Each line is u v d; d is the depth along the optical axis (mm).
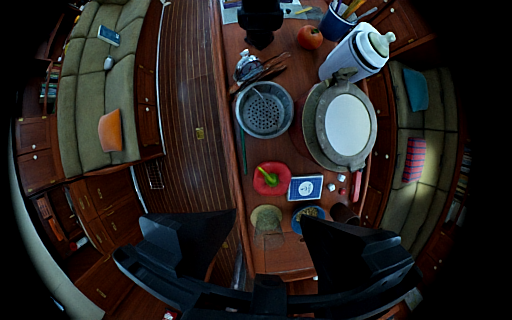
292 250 359
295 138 245
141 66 760
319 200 312
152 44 836
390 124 590
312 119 187
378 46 75
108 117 576
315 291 710
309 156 217
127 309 437
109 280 515
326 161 198
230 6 214
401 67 353
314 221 79
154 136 1011
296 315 533
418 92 283
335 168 199
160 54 938
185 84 989
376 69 113
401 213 575
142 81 813
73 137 492
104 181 847
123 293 568
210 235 74
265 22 143
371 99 729
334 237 53
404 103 425
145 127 898
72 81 380
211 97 994
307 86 257
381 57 84
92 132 627
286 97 224
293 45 236
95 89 577
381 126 695
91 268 408
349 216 234
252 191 327
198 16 808
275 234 350
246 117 289
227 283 1536
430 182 354
